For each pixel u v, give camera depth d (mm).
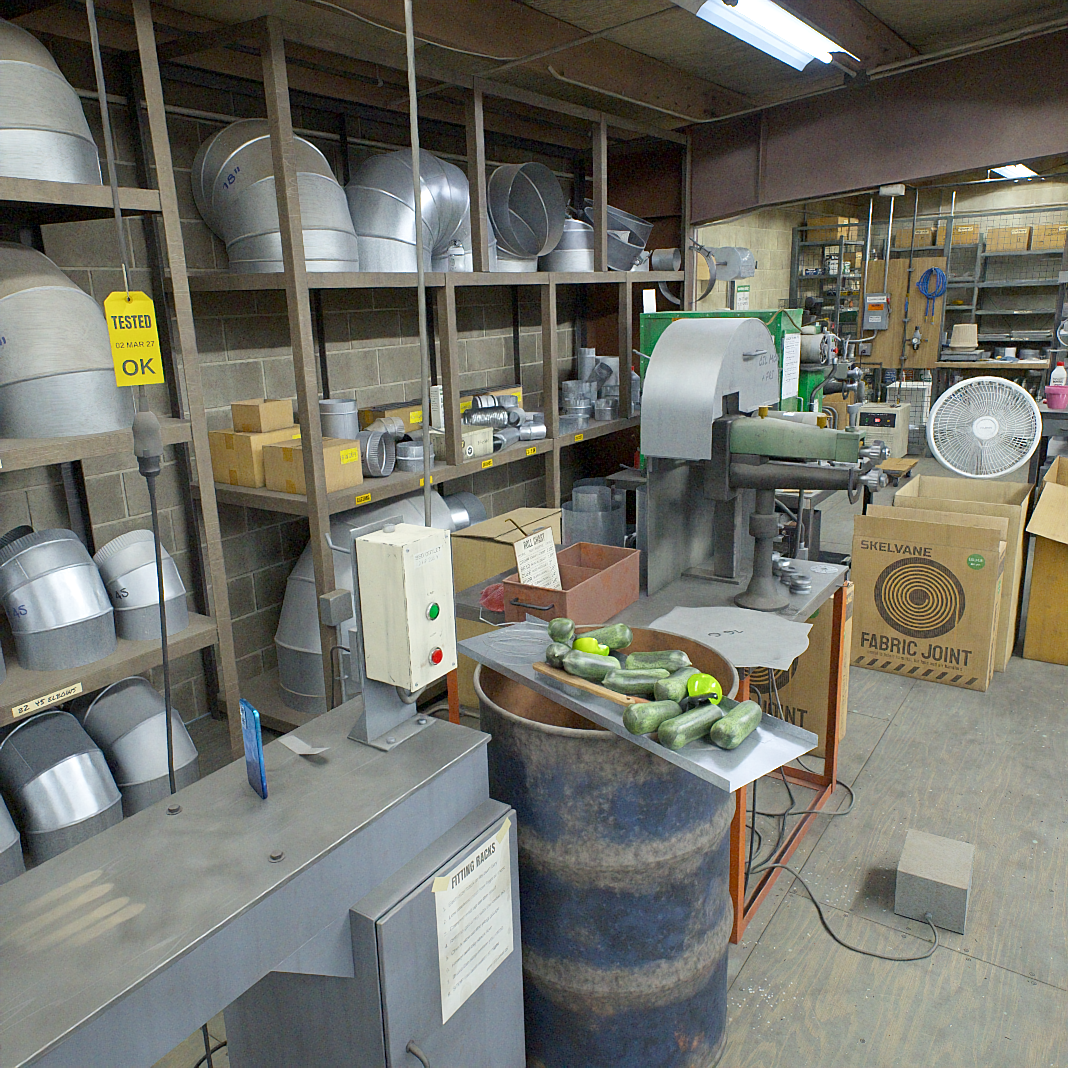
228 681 2907
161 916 1263
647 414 2529
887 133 4840
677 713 1689
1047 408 5472
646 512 2915
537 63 3900
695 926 1894
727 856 1980
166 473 3537
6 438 2465
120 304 1340
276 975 1643
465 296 4922
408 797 1549
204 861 1380
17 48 2373
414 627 1599
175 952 1193
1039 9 4373
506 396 4635
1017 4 4253
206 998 1256
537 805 1812
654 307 4675
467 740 1717
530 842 1840
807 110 5031
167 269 3447
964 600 3779
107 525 3362
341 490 3331
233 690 2928
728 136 5298
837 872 2693
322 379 4059
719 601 2634
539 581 2537
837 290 8931
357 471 3395
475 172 3646
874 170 4913
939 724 3561
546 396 4307
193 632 2802
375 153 4254
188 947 1204
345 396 4271
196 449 2707
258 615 3995
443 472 3688
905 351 8678
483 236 3717
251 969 1317
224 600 2856
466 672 3777
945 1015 2177
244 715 1535
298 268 2945
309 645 3519
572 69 4123
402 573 1565
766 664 2186
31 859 2702
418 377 4682
